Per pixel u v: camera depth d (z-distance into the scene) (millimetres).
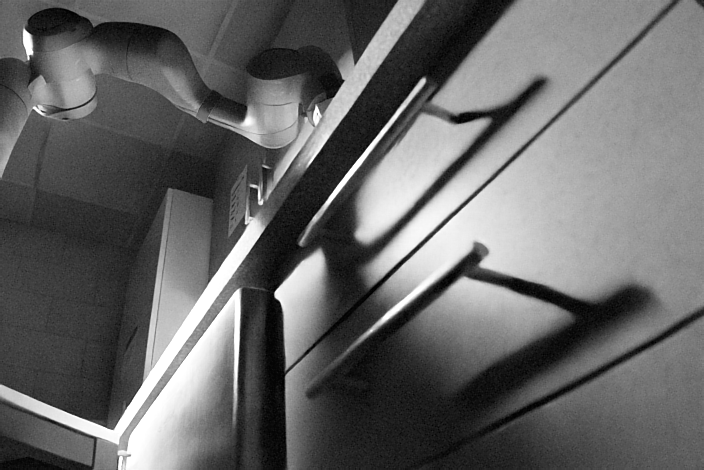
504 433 296
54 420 594
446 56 439
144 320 1802
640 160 263
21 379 2695
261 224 615
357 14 1405
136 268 2265
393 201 456
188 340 780
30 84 904
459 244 367
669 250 239
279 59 960
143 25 985
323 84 943
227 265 691
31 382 2716
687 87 248
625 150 272
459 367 339
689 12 253
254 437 535
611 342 254
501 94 368
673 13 262
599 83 297
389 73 458
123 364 1967
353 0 1443
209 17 2323
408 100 386
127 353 1944
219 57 2483
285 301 604
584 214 285
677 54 256
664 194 248
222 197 2005
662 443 219
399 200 448
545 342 287
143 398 939
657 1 272
